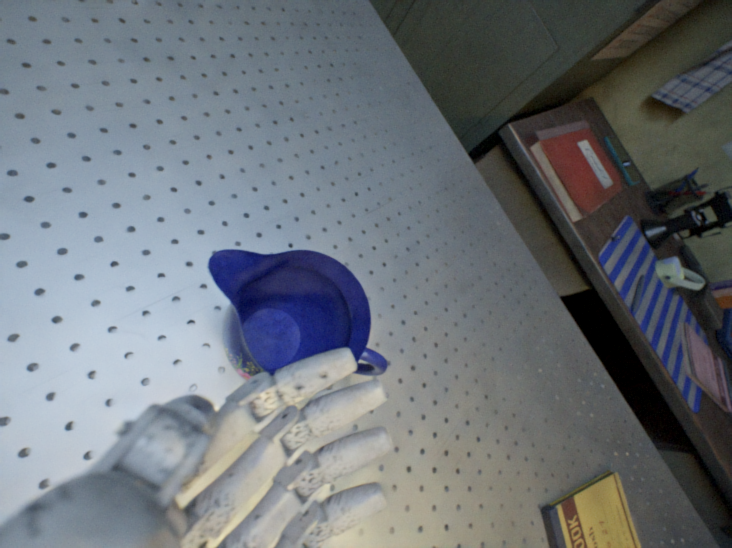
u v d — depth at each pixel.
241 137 0.369
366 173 0.450
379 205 0.447
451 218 0.512
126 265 0.274
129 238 0.282
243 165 0.359
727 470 0.637
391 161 0.484
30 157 0.265
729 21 0.759
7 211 0.247
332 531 0.127
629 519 0.478
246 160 0.363
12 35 0.287
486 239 0.540
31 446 0.215
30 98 0.278
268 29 0.445
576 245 0.654
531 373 0.488
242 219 0.339
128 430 0.057
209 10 0.405
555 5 0.616
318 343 0.311
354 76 0.505
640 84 0.909
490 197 0.588
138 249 0.282
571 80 0.755
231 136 0.363
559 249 0.705
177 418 0.065
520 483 0.410
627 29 0.599
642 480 0.545
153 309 0.274
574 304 1.246
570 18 0.609
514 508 0.393
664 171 0.950
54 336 0.238
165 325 0.274
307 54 0.468
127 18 0.346
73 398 0.232
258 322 0.310
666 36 0.838
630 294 0.669
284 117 0.410
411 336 0.399
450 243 0.491
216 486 0.104
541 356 0.513
